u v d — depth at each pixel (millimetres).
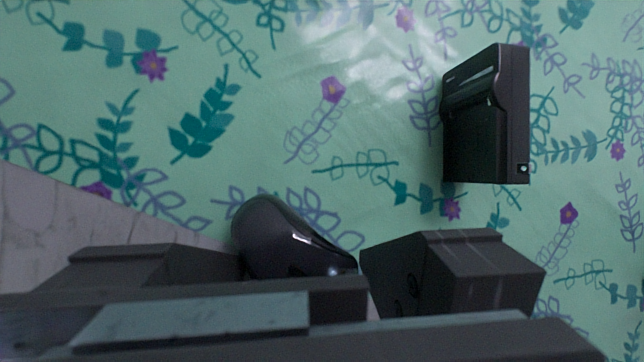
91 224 143
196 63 153
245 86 158
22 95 136
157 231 150
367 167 173
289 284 51
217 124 155
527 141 139
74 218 142
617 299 216
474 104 158
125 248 66
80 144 142
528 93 139
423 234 73
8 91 135
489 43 192
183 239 152
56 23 139
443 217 184
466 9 188
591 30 210
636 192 220
